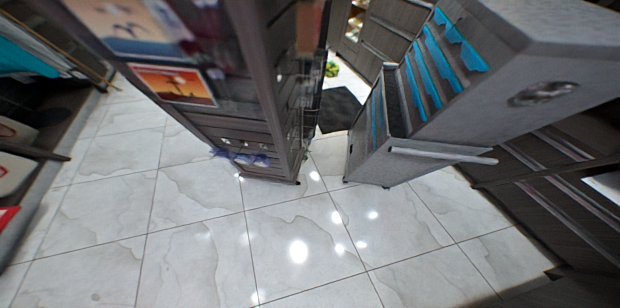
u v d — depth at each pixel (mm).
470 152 572
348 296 852
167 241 997
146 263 932
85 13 241
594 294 691
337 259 946
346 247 982
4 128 1192
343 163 1328
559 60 278
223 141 632
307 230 1035
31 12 1405
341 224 1057
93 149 1401
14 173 1067
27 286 871
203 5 201
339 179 1244
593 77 295
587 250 792
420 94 553
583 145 710
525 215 967
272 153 666
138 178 1243
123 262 934
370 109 947
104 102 1771
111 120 1609
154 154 1373
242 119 458
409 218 1080
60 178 1241
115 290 863
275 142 541
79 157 1353
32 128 1340
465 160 518
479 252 969
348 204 1133
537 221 927
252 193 1177
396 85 776
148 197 1157
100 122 1592
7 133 1195
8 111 1362
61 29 1745
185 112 473
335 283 883
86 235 1014
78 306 826
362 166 846
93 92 1753
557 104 355
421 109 526
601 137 727
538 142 828
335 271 913
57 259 941
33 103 1528
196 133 578
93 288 867
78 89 1718
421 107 530
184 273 906
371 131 832
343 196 1166
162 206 1120
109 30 258
